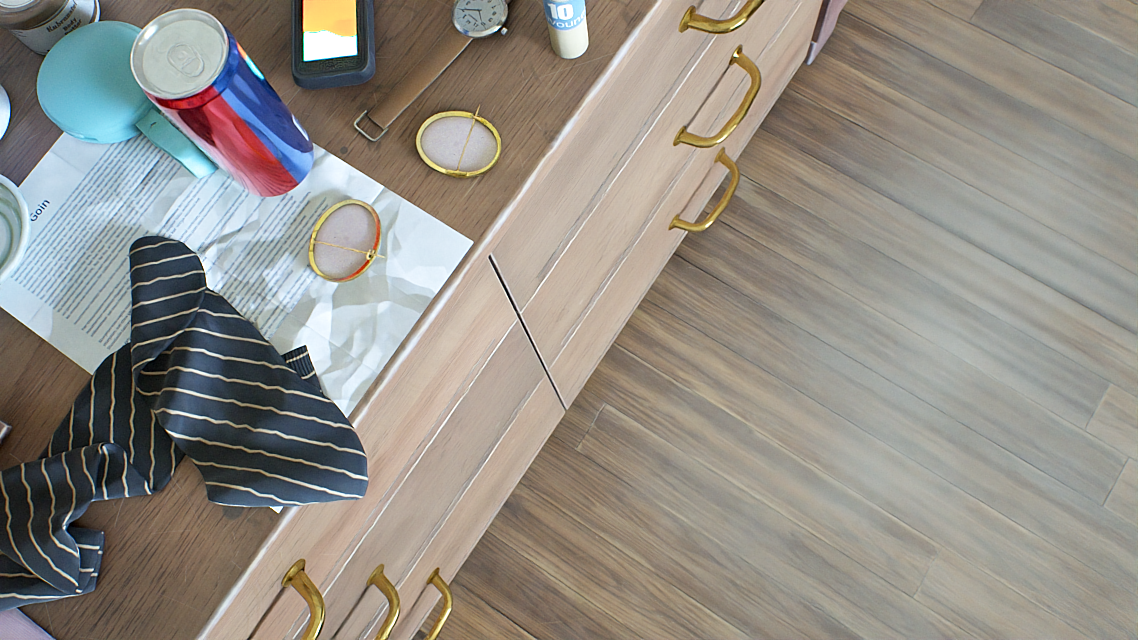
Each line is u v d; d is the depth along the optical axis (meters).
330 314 0.629
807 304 1.442
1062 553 1.319
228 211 0.654
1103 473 1.342
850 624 1.318
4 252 0.651
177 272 0.638
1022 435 1.366
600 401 1.429
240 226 0.651
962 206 1.462
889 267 1.446
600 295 1.100
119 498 0.608
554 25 0.627
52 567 0.577
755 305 1.448
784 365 1.420
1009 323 1.409
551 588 1.364
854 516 1.356
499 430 1.030
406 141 0.657
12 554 0.583
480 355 0.811
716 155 1.245
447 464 0.917
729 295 1.455
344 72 0.655
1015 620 1.302
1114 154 1.463
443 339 0.704
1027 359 1.393
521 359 0.942
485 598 1.368
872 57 1.539
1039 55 1.517
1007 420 1.373
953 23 1.544
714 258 1.473
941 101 1.510
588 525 1.383
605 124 0.758
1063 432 1.362
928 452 1.370
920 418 1.384
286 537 0.610
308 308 0.631
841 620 1.321
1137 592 1.298
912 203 1.470
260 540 0.594
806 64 1.546
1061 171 1.463
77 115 0.641
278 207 0.652
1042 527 1.330
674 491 1.386
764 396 1.411
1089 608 1.298
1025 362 1.392
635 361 1.441
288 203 0.652
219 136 0.558
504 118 0.656
